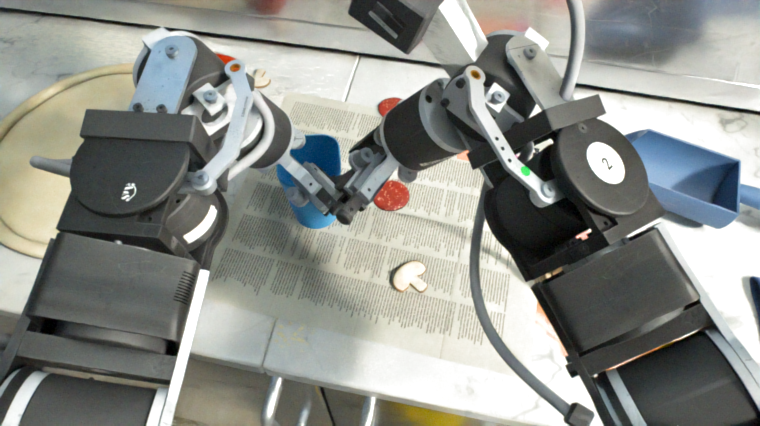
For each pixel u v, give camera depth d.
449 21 0.294
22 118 0.650
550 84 0.292
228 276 0.535
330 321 0.509
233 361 0.490
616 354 0.280
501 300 0.521
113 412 0.227
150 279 0.248
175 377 0.249
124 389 0.242
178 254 0.266
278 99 0.678
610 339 0.275
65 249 0.239
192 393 0.770
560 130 0.274
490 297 0.523
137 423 0.227
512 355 0.323
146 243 0.255
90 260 0.242
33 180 0.599
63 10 0.735
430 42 0.310
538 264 0.308
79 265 0.239
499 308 0.517
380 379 0.479
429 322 0.508
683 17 0.555
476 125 0.323
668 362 0.269
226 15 0.686
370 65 0.714
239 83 0.299
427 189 0.597
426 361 0.488
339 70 0.708
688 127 0.653
